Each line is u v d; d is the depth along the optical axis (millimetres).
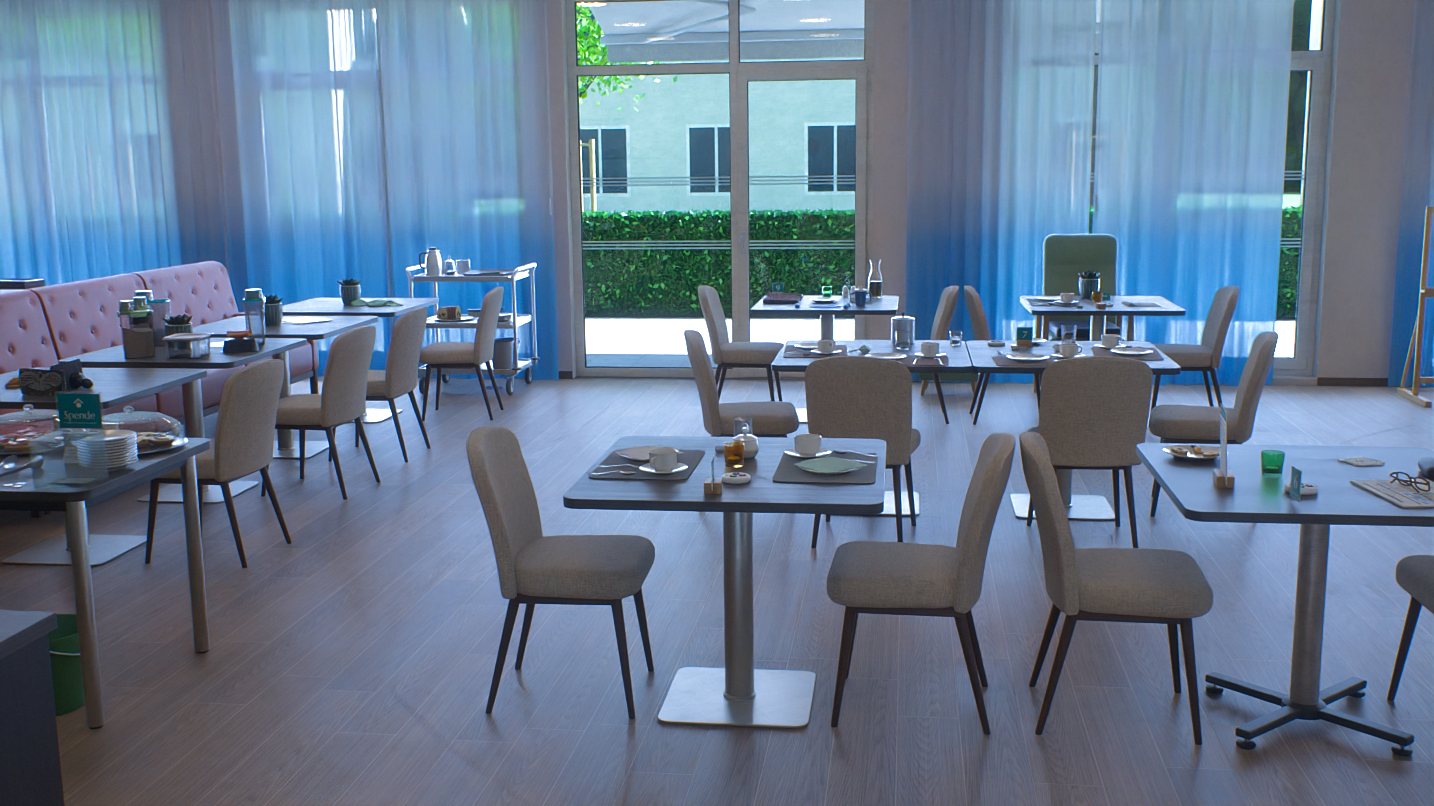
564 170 10618
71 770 3971
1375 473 4111
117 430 4453
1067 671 4634
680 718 4258
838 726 4211
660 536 6340
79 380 5924
